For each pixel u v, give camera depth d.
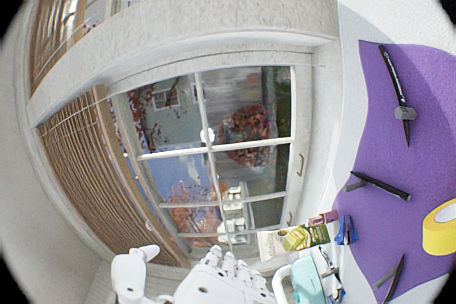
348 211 0.212
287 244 0.272
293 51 0.360
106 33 0.194
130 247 0.658
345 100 0.207
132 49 0.228
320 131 0.419
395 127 0.106
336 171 0.261
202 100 0.435
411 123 0.077
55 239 0.396
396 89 0.086
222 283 0.068
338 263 0.207
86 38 0.181
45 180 0.370
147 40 0.225
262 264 0.778
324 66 0.284
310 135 0.495
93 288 0.481
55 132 0.322
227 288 0.064
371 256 0.120
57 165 0.395
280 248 0.268
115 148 0.384
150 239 0.583
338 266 0.203
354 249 0.169
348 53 0.161
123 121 0.436
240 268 0.123
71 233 0.610
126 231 0.596
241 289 0.070
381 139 0.135
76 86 0.248
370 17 0.080
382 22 0.066
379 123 0.135
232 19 0.221
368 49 0.115
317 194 0.462
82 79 0.232
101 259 0.839
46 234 0.320
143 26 0.208
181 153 0.504
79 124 0.328
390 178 0.117
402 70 0.071
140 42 0.224
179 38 0.245
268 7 0.208
